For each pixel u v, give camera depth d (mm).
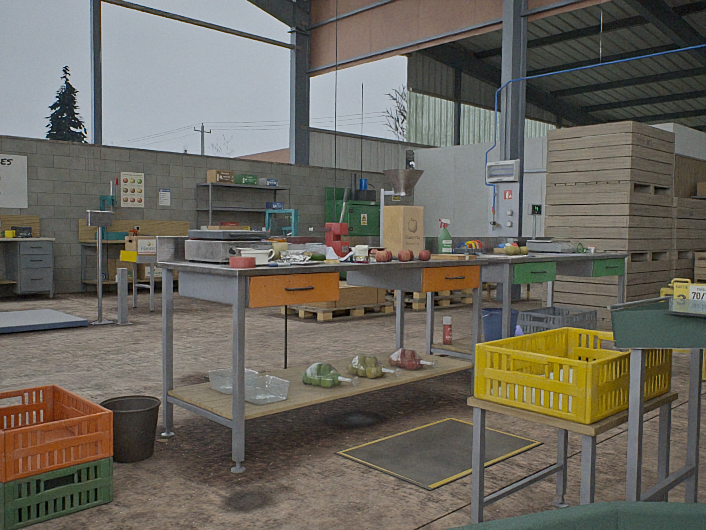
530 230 13818
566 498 2611
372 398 4127
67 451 2396
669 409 2232
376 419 3670
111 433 2508
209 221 11617
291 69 13619
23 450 2285
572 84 19973
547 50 17322
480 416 2117
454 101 17426
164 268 3280
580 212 7329
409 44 11652
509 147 9826
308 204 13855
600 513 597
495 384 2068
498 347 2061
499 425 3584
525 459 3053
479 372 2107
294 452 3112
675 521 602
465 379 4686
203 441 3257
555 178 7550
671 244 7911
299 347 5876
